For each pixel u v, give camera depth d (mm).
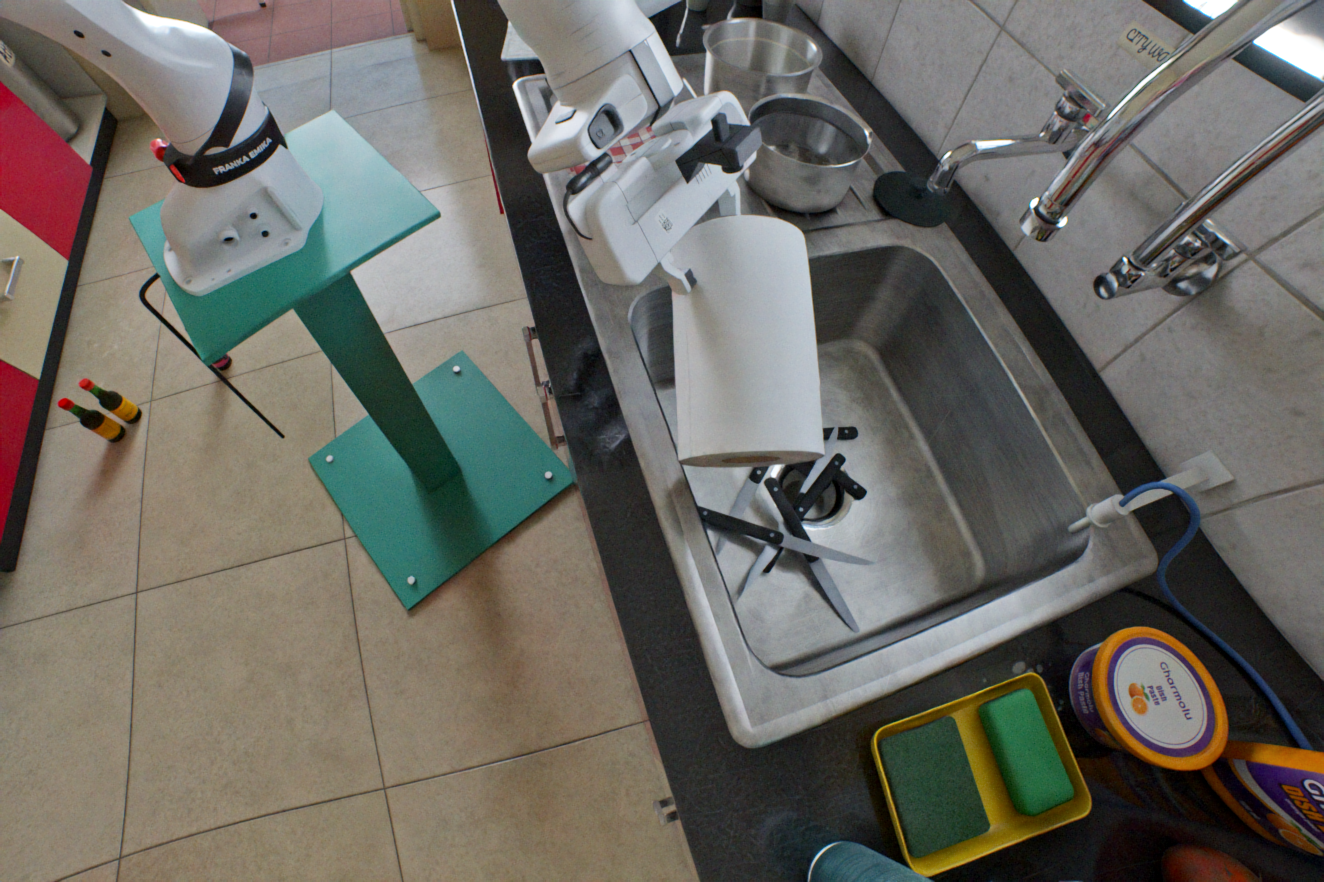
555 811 1158
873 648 508
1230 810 438
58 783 1129
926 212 731
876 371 862
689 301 507
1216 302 489
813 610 709
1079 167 312
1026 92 616
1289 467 467
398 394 1098
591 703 1261
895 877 319
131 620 1287
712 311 488
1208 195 390
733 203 512
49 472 1452
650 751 1219
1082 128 559
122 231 1870
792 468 815
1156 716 423
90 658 1243
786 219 726
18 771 1138
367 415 1540
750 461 549
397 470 1474
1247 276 462
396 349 1648
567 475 1480
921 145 810
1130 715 423
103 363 1617
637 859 1119
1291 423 459
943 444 772
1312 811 384
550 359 620
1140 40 491
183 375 1602
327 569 1369
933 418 781
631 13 361
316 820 1123
